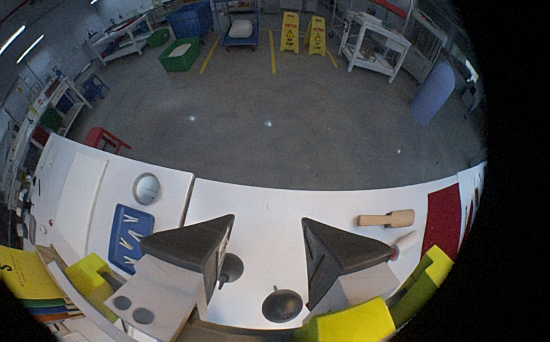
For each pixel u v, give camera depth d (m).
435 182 0.140
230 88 1.794
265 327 0.127
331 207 0.252
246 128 1.461
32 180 0.414
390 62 1.573
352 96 1.452
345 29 1.454
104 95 2.393
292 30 1.824
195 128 1.560
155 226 0.291
